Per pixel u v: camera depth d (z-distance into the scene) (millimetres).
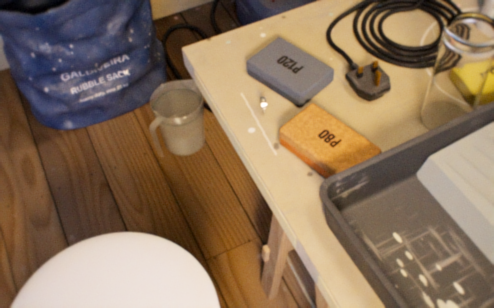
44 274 874
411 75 818
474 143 693
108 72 1760
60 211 1661
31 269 1552
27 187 1717
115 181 1716
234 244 1570
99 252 890
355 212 680
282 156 741
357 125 766
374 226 668
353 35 874
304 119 737
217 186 1688
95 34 1617
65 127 1835
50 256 1573
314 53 854
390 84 777
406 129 758
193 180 1705
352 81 783
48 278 868
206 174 1716
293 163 733
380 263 639
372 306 614
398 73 821
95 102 1770
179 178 1712
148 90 1894
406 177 702
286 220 685
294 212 689
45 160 1777
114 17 1626
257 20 1933
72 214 1652
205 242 1577
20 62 1661
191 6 2187
